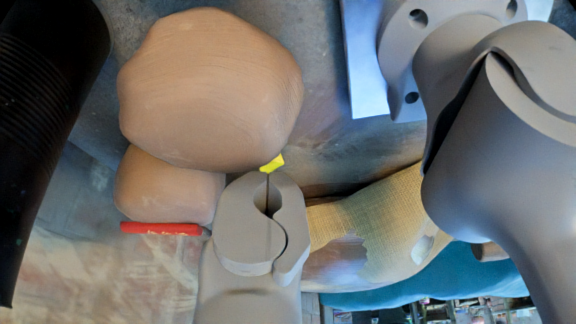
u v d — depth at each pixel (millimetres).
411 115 226
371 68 218
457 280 1143
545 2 158
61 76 150
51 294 292
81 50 164
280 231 180
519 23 106
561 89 89
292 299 161
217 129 181
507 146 104
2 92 115
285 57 189
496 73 104
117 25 197
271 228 182
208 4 189
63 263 311
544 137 89
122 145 331
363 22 184
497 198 120
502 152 108
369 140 329
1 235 111
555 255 104
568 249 100
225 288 155
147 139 190
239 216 189
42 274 286
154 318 444
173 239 522
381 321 2823
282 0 188
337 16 199
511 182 112
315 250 380
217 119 174
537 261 110
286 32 210
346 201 387
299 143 333
